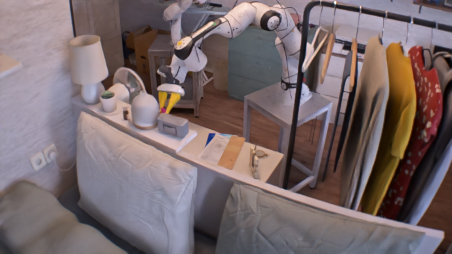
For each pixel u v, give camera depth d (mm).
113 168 1187
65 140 1561
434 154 937
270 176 1462
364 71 1326
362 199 1323
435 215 1936
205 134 1723
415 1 2513
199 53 1574
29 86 1322
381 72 1000
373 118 1005
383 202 1222
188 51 1515
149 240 1157
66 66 1504
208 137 1699
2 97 1195
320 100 2034
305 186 2336
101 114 1425
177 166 1099
